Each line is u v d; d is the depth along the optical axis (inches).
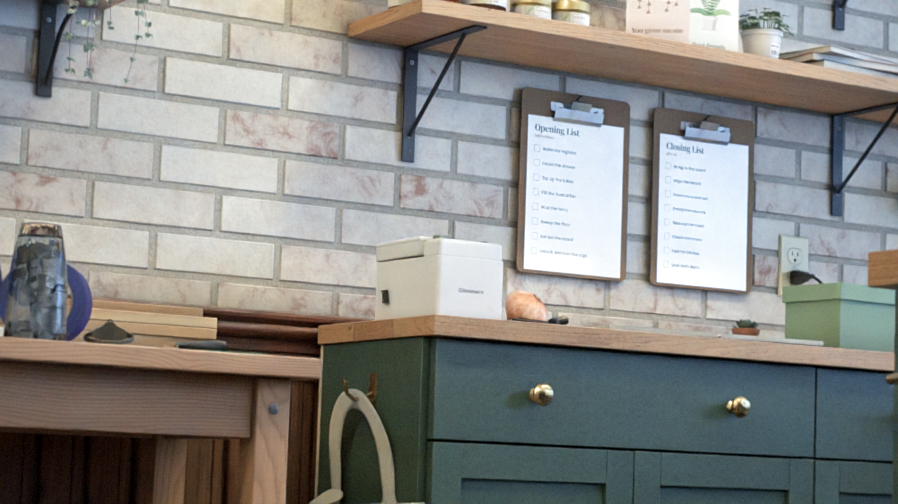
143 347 105.85
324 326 129.79
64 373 105.28
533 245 140.48
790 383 132.56
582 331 123.65
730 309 149.41
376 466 123.08
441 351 119.45
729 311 149.35
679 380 128.05
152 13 127.95
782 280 151.78
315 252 132.50
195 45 129.26
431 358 119.68
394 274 125.94
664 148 146.81
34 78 123.80
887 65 148.25
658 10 138.13
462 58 139.41
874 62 147.71
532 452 122.14
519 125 141.24
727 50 138.83
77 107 124.94
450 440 128.32
